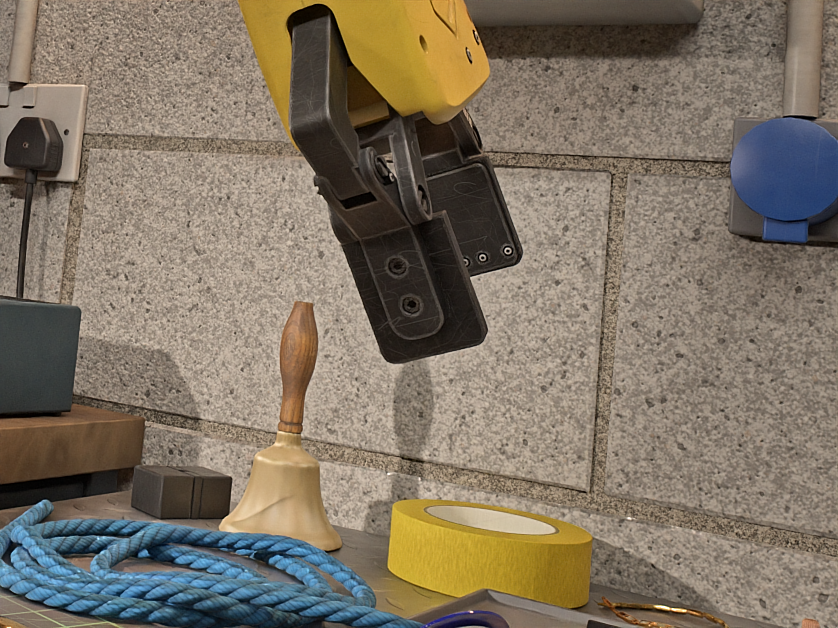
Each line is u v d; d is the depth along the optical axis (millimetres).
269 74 380
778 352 795
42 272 1124
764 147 763
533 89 905
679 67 852
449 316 373
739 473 797
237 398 1000
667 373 829
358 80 385
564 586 745
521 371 880
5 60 1188
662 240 844
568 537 767
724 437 805
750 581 784
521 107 908
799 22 797
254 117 1031
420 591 751
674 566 808
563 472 854
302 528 834
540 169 895
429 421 911
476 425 891
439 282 373
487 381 892
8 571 641
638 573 819
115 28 1123
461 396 900
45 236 1128
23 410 945
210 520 896
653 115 857
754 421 797
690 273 831
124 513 887
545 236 885
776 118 803
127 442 1014
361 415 940
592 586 817
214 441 1003
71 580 632
